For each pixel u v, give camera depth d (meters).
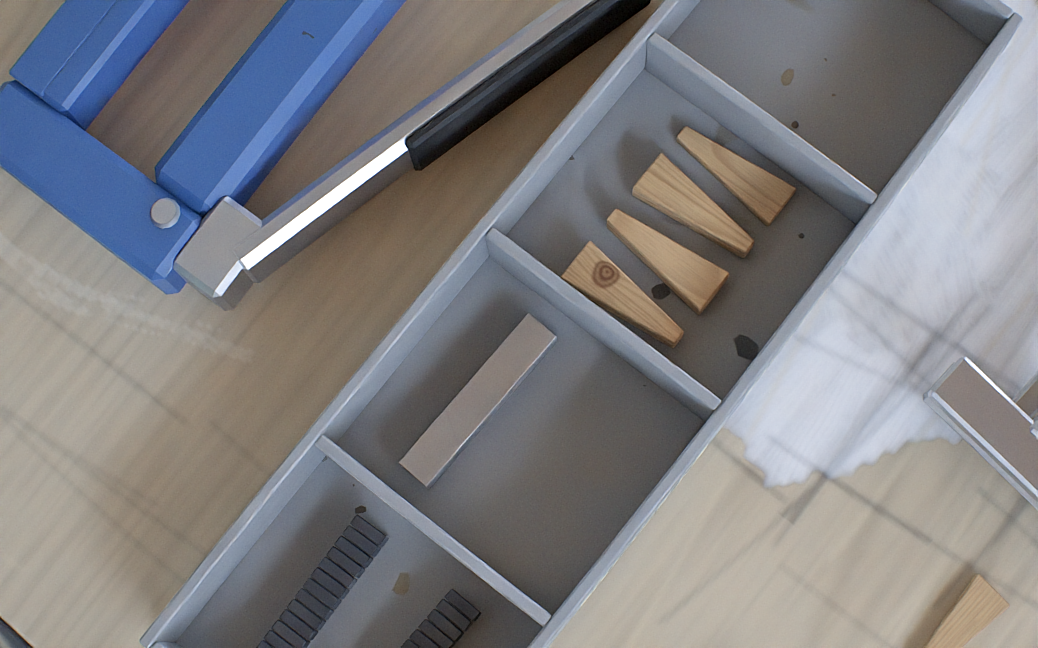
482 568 0.465
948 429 0.500
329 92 0.522
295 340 0.512
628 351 0.486
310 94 0.509
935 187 0.516
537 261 0.484
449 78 0.529
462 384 0.503
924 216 0.515
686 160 0.517
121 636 0.493
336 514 0.496
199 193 0.497
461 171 0.522
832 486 0.497
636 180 0.516
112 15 0.511
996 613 0.483
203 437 0.506
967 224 0.514
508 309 0.508
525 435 0.499
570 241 0.512
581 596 0.463
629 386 0.502
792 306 0.506
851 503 0.496
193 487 0.503
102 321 0.515
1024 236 0.512
